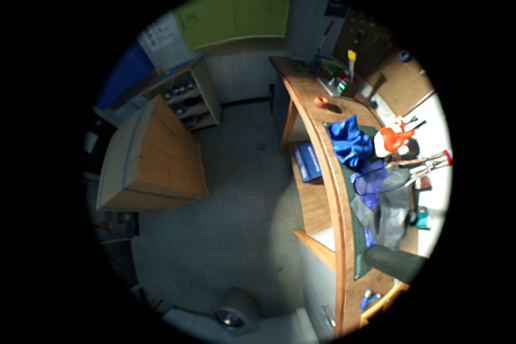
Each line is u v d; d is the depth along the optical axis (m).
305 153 0.949
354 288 0.150
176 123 0.755
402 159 0.323
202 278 0.753
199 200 1.095
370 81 0.374
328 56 0.624
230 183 1.176
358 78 0.465
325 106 0.364
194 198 0.943
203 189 0.983
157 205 0.646
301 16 0.400
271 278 0.818
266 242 0.977
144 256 0.697
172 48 0.456
